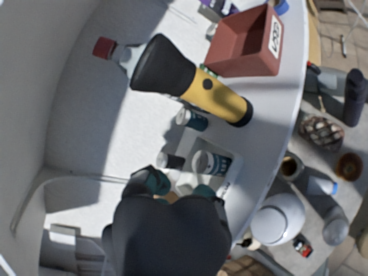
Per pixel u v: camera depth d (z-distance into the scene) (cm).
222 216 12.8
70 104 23.0
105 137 28.5
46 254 24.2
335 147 27.3
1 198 6.0
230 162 22.1
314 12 75.9
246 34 25.7
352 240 40.7
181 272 5.8
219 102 18.4
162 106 32.9
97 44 16.2
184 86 15.4
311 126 33.9
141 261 5.9
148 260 6.0
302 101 45.0
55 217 25.5
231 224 20.1
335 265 42.0
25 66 7.7
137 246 6.4
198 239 7.6
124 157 31.8
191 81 15.3
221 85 18.1
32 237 12.5
